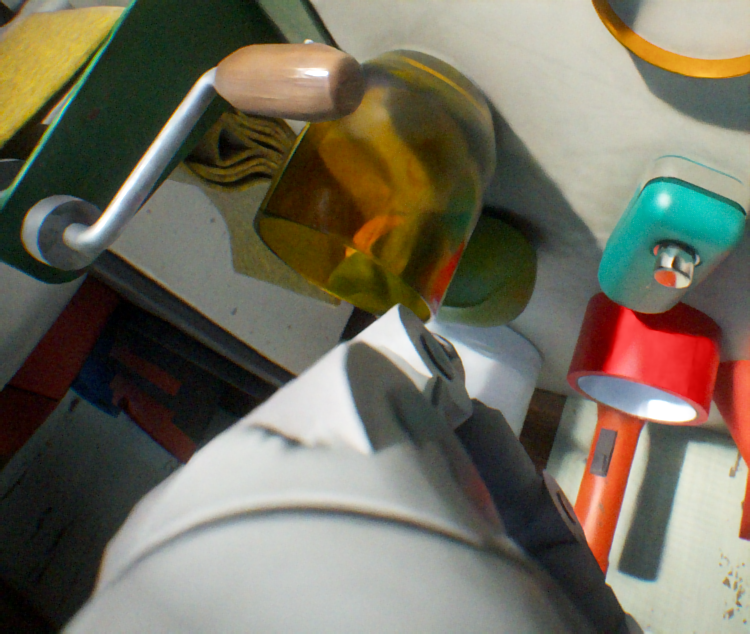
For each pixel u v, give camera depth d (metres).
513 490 0.088
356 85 0.166
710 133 0.212
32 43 0.239
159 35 0.194
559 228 0.311
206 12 0.212
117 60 0.180
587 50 0.200
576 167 0.259
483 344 0.457
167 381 0.564
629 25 0.185
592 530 0.373
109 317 0.506
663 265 0.222
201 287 0.492
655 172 0.226
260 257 0.398
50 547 0.642
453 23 0.212
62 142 0.165
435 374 0.072
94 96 0.174
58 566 0.624
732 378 0.378
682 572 0.476
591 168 0.256
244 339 0.544
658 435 0.557
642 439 0.559
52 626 0.585
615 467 0.396
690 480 0.523
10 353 0.361
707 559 0.477
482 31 0.210
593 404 0.594
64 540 0.642
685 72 0.182
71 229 0.157
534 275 0.297
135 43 0.185
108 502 0.658
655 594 0.471
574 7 0.187
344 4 0.223
